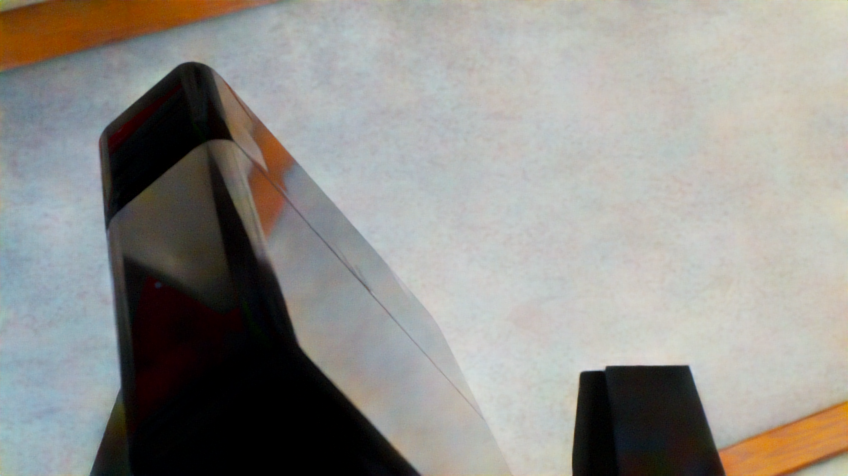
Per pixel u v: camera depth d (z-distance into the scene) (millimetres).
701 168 2092
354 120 2037
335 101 2045
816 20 2232
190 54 2040
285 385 90
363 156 2016
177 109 127
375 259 143
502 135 2064
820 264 2058
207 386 91
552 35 2146
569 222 2024
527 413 1900
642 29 2175
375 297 127
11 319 1844
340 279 118
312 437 93
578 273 1994
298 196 128
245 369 90
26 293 1861
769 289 2029
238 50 2054
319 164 2001
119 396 125
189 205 111
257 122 137
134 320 104
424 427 107
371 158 2017
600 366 1943
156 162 122
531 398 1909
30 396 1808
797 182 2108
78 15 2023
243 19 2076
